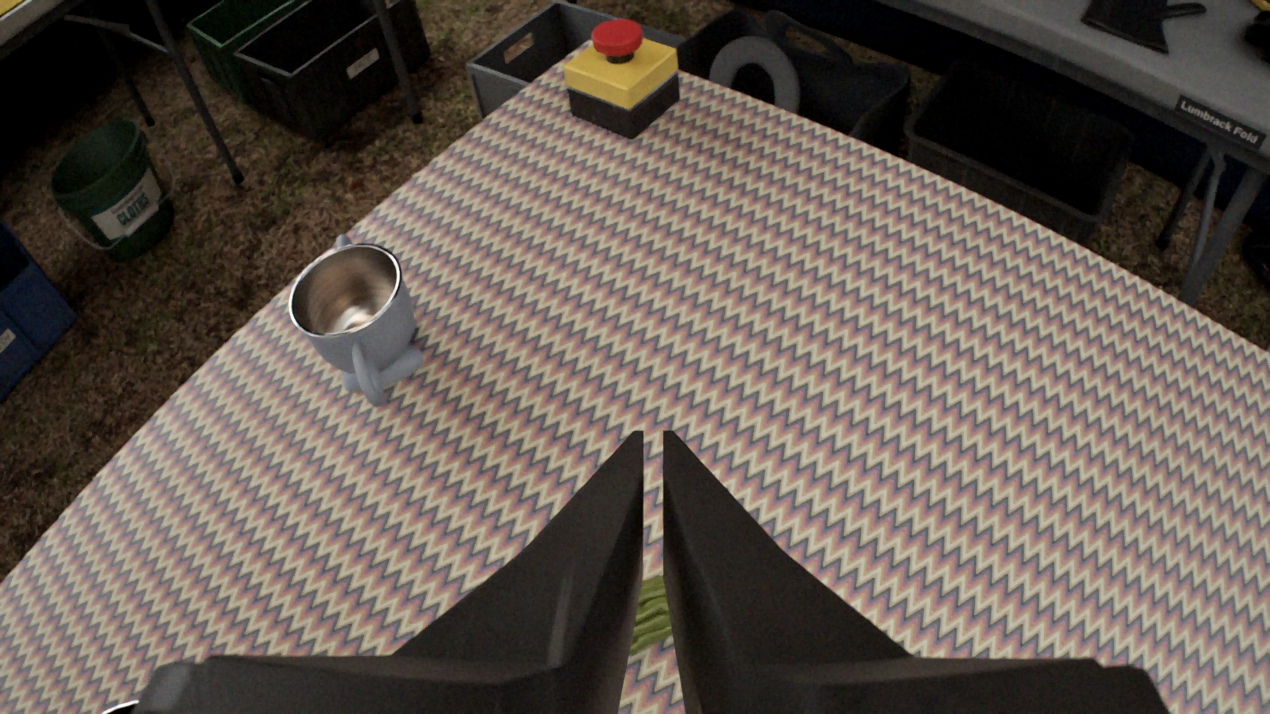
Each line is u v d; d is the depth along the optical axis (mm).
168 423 554
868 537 453
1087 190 1243
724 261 582
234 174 1866
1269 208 1367
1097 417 476
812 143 646
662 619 410
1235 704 357
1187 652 380
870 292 553
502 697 52
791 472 482
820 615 77
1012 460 468
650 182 637
